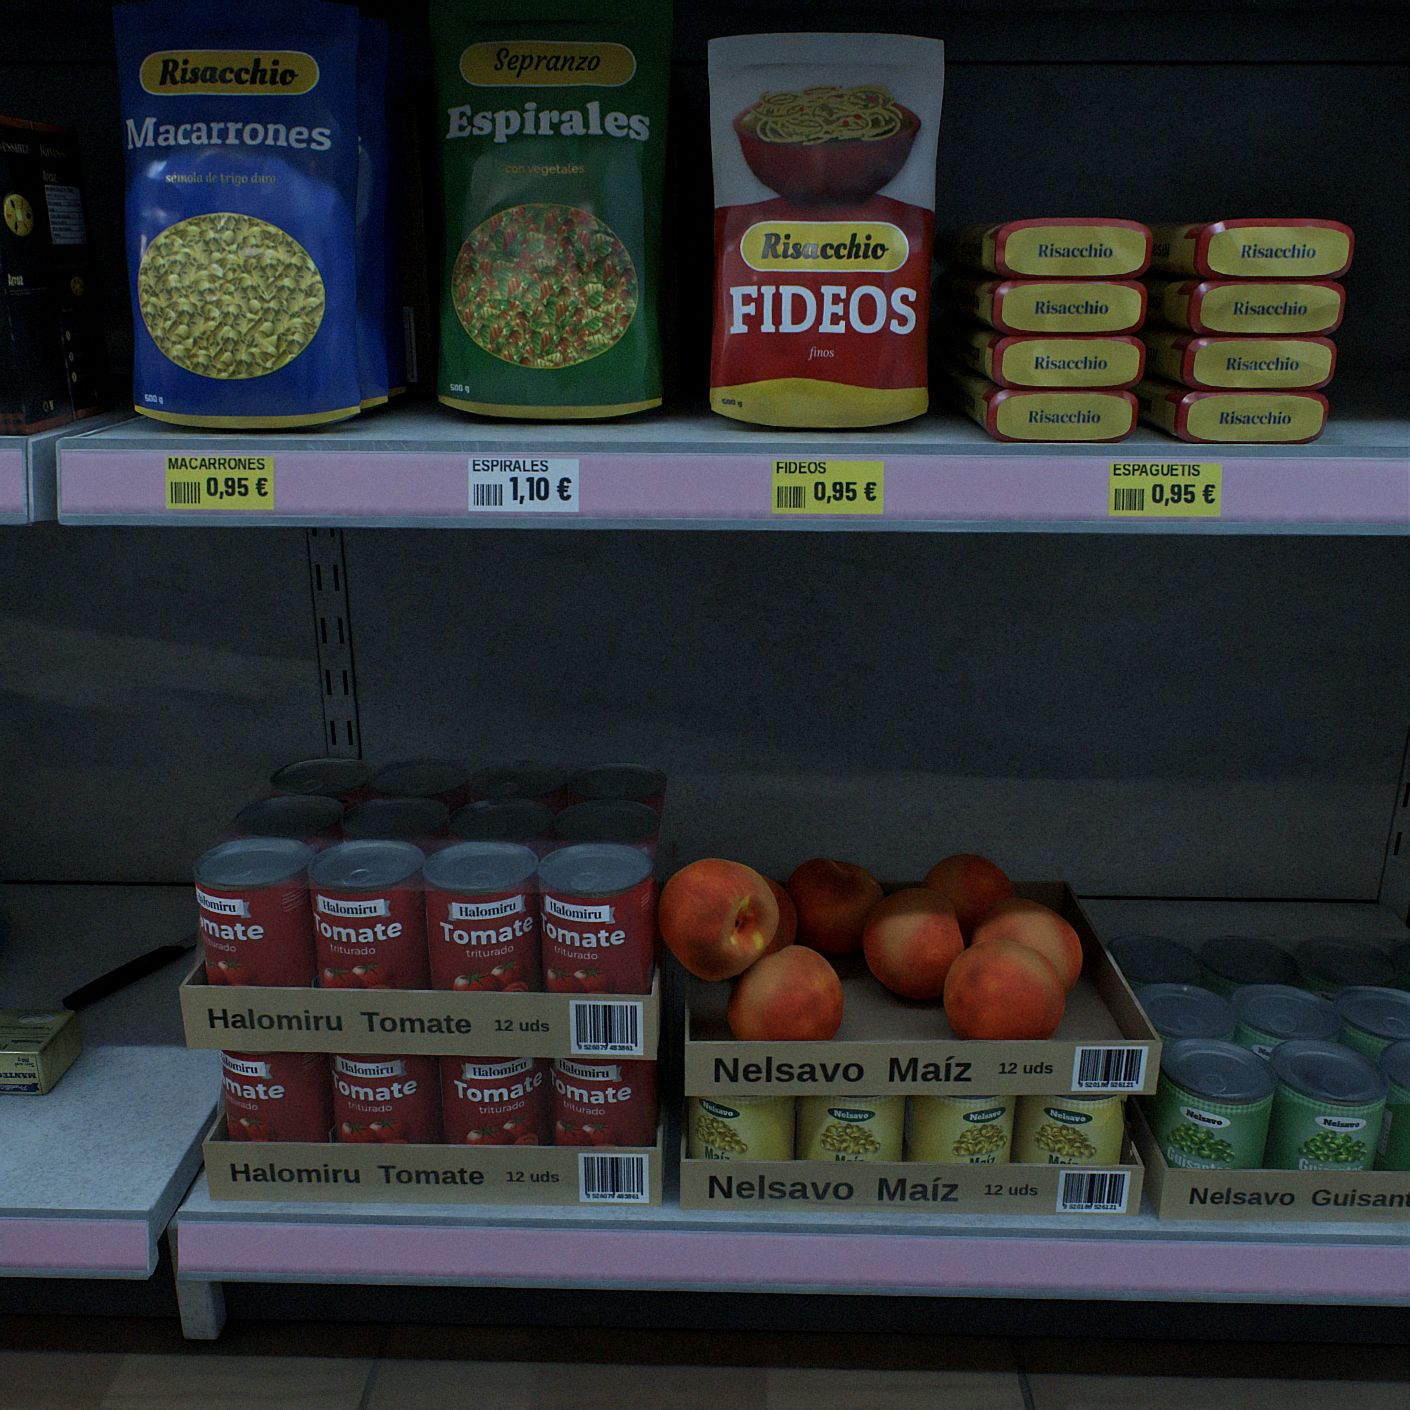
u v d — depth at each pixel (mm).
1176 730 1267
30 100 1113
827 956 1026
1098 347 720
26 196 751
